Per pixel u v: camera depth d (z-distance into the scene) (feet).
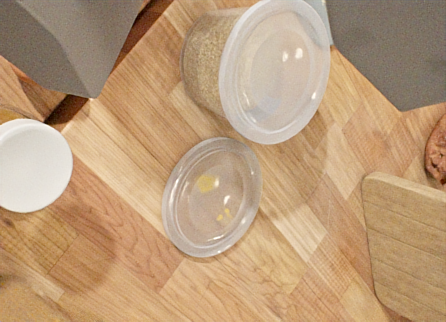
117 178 1.708
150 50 1.665
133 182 1.747
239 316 2.211
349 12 0.288
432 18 0.286
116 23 0.453
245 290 2.194
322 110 2.202
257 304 2.259
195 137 1.851
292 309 2.410
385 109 2.453
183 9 1.699
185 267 1.970
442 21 0.287
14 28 0.366
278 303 2.340
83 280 1.726
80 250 1.693
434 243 2.317
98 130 1.627
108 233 1.738
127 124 1.681
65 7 0.370
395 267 2.569
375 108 2.407
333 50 2.153
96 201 1.683
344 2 0.282
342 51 0.318
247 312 2.234
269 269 2.250
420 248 2.391
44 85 0.436
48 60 0.396
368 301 2.770
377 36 0.303
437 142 2.682
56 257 1.649
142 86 1.680
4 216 1.520
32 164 1.253
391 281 2.639
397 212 2.386
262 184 2.101
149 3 1.739
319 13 2.030
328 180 2.336
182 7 1.695
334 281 2.548
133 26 1.705
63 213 1.626
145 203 1.795
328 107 2.219
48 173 1.282
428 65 0.321
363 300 2.740
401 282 2.590
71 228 1.655
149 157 1.760
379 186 2.390
